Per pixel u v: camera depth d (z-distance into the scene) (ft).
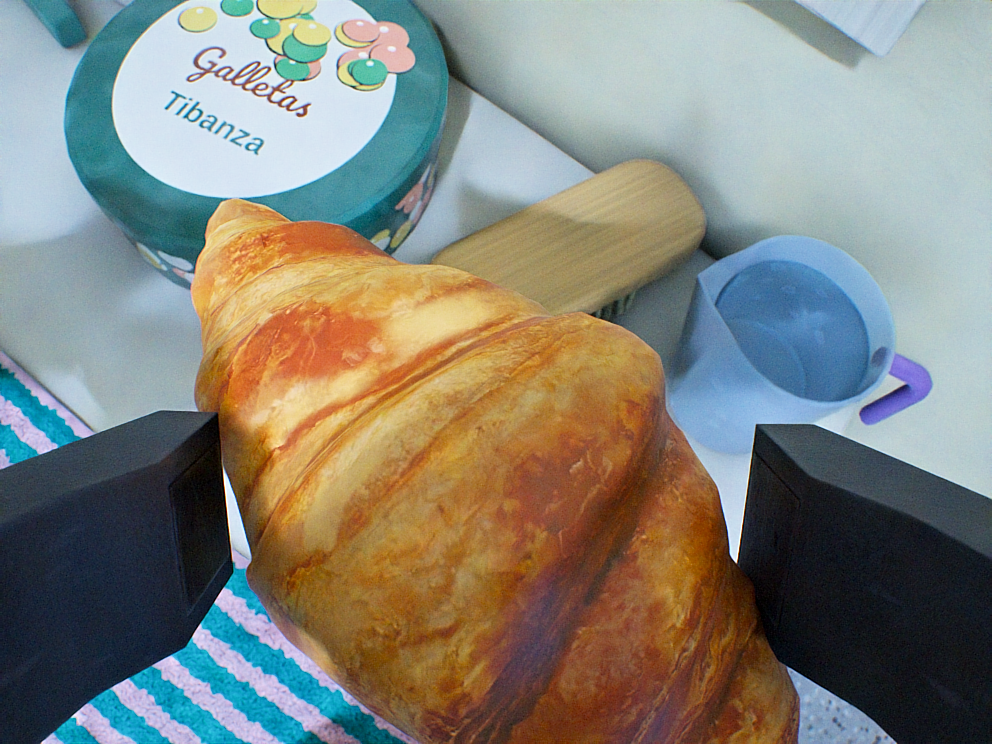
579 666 0.268
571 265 1.169
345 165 1.109
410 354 0.318
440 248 1.323
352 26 1.205
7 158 1.317
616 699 0.262
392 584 0.260
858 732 3.766
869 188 1.040
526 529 0.257
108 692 1.019
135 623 0.276
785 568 0.295
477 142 1.407
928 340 1.179
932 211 0.992
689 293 1.336
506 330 0.326
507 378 0.290
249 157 1.101
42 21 1.381
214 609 1.075
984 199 0.918
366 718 1.043
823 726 3.766
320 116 1.136
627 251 1.186
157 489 0.277
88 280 1.247
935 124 0.889
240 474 0.339
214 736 1.015
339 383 0.316
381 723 1.043
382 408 0.292
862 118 0.959
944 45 0.801
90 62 1.143
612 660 0.266
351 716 1.042
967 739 0.215
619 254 1.183
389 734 1.039
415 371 0.311
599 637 0.269
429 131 1.145
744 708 0.280
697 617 0.280
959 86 0.827
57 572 0.243
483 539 0.257
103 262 1.261
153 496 0.276
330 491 0.277
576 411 0.283
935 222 1.002
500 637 0.256
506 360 0.299
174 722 1.015
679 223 1.213
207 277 0.381
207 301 0.384
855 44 0.883
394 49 1.194
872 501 0.255
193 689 1.034
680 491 0.306
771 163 1.132
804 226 1.185
